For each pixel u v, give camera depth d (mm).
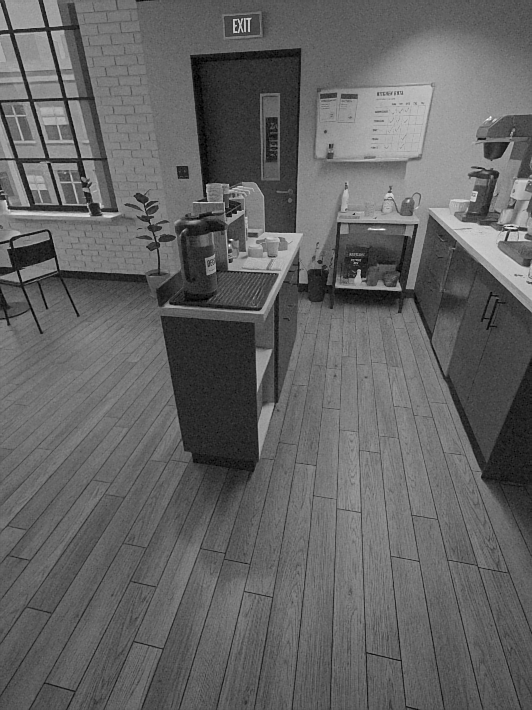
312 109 3249
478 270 2118
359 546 1546
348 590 1398
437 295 2917
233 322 1450
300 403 2384
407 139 3206
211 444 1831
